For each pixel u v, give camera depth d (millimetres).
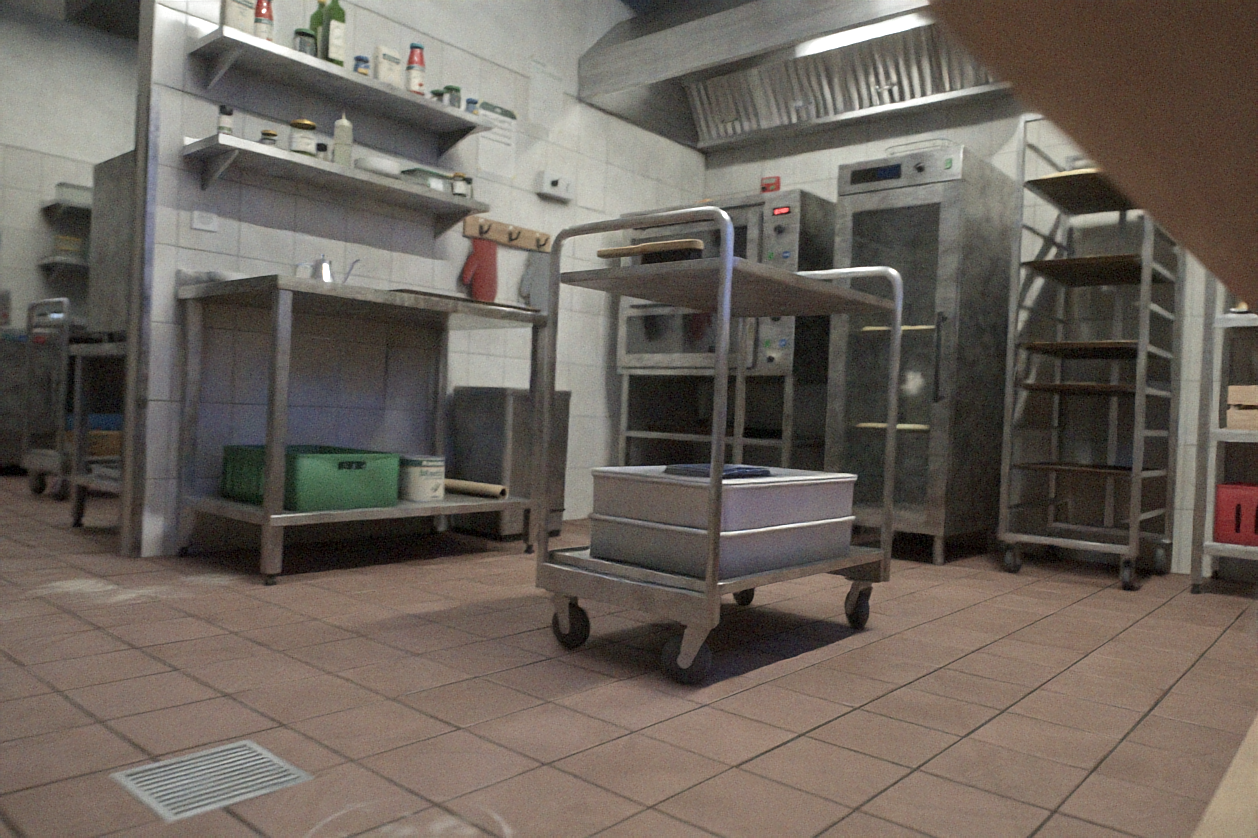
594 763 1371
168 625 2065
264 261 3144
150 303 2862
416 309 2905
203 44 2831
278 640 1982
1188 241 627
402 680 1735
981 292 3568
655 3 4688
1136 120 361
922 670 1970
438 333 3667
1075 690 1870
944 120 4180
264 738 1410
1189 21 273
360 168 3224
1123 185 493
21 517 3629
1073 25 279
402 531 3624
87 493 4545
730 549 1866
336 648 1938
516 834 1133
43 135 5729
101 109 5976
